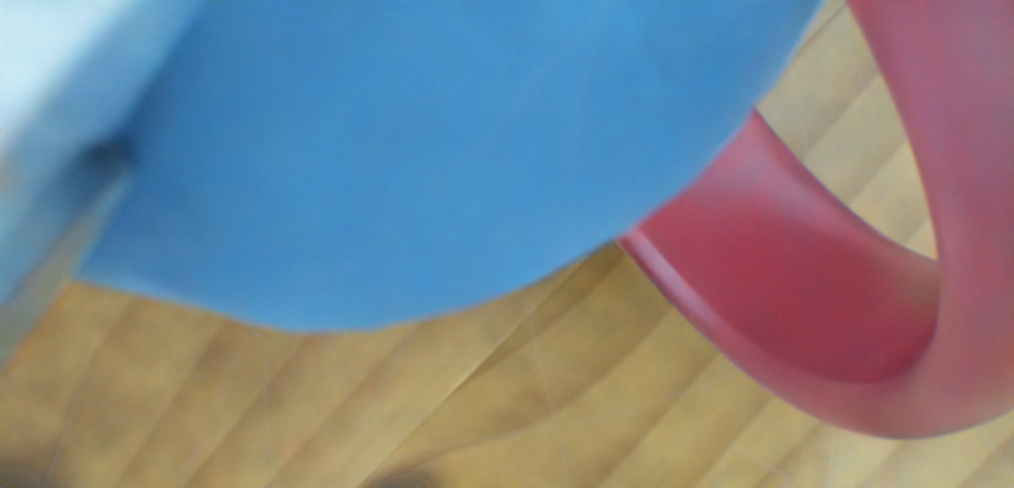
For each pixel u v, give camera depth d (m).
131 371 0.145
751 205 0.130
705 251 0.129
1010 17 0.067
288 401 0.144
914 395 0.093
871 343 0.111
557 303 0.146
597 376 0.145
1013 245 0.074
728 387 0.144
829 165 0.149
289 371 0.145
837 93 0.150
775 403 0.144
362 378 0.145
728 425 0.144
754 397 0.144
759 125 0.132
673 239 0.130
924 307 0.110
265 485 0.143
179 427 0.144
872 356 0.108
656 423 0.144
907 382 0.095
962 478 0.143
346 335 0.145
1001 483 0.143
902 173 0.148
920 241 0.147
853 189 0.148
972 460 0.143
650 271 0.130
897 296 0.115
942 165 0.071
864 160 0.149
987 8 0.067
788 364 0.118
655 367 0.145
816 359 0.115
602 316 0.146
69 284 0.147
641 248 0.130
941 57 0.068
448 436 0.144
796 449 0.143
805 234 0.127
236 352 0.145
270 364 0.145
